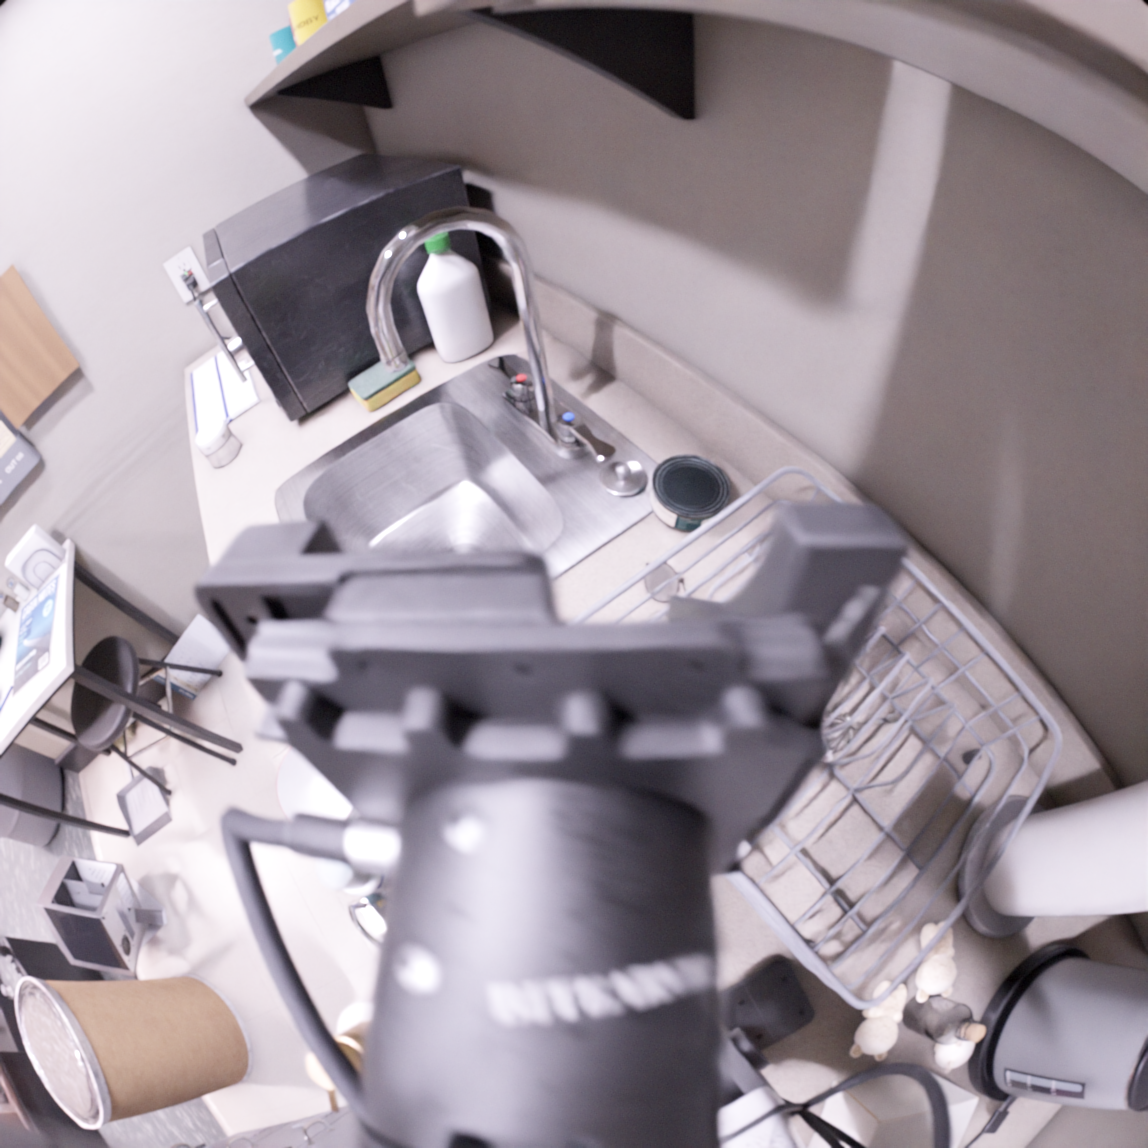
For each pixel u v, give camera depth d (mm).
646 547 531
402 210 543
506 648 56
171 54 333
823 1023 288
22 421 618
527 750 63
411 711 60
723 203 353
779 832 364
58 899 750
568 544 536
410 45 454
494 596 63
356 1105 56
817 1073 261
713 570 484
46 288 507
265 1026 915
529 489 623
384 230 552
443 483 774
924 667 435
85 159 381
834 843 369
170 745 1376
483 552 67
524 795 65
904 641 451
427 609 62
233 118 550
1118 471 193
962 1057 196
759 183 309
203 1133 624
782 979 313
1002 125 127
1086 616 263
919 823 363
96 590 1001
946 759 370
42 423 681
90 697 981
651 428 615
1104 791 270
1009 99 66
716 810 75
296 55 255
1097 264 135
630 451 593
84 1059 339
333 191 573
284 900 1127
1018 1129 138
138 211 562
